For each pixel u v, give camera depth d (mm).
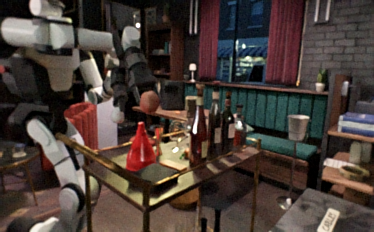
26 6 6086
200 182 867
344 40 2639
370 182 1813
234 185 2747
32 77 1032
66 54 870
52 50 850
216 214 1210
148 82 935
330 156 2858
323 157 1849
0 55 904
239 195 2524
